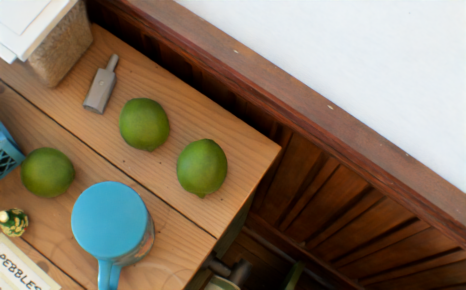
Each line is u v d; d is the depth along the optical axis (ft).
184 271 2.305
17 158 2.345
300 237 4.126
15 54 2.035
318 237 3.816
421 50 1.513
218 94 2.680
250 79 2.156
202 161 2.239
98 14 2.775
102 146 2.454
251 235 4.936
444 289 3.053
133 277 2.290
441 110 1.693
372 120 2.042
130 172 2.423
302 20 1.778
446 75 1.531
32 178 2.212
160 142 2.349
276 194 3.529
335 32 1.717
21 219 2.258
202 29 2.201
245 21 2.019
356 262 3.716
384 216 2.649
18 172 2.405
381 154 2.075
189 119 2.503
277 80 2.147
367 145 2.084
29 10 2.076
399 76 1.692
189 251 2.331
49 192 2.244
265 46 2.087
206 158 2.244
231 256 4.922
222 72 2.256
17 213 2.237
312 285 4.865
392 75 1.713
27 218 2.346
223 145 2.473
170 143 2.468
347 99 2.031
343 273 4.244
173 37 2.281
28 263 2.287
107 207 2.042
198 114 2.512
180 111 2.513
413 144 1.991
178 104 2.523
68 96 2.519
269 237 4.698
